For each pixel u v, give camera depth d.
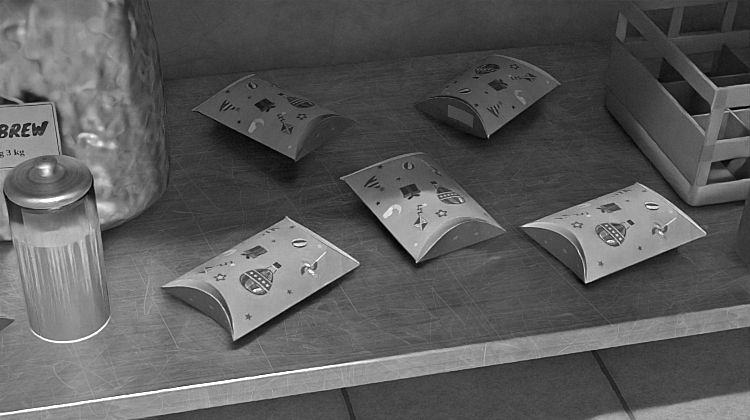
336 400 1.292
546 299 1.133
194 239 1.191
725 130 1.308
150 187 1.177
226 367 1.043
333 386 1.064
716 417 1.290
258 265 1.095
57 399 1.005
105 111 1.091
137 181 1.158
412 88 1.450
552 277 1.161
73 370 1.034
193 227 1.207
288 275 1.094
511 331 1.094
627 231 1.162
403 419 1.272
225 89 1.359
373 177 1.230
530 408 1.292
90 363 1.042
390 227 1.180
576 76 1.487
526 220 1.236
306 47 1.509
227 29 1.467
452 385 1.316
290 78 1.459
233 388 1.035
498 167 1.315
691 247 1.208
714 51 1.554
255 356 1.056
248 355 1.057
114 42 1.066
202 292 1.069
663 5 1.366
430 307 1.118
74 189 0.983
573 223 1.165
